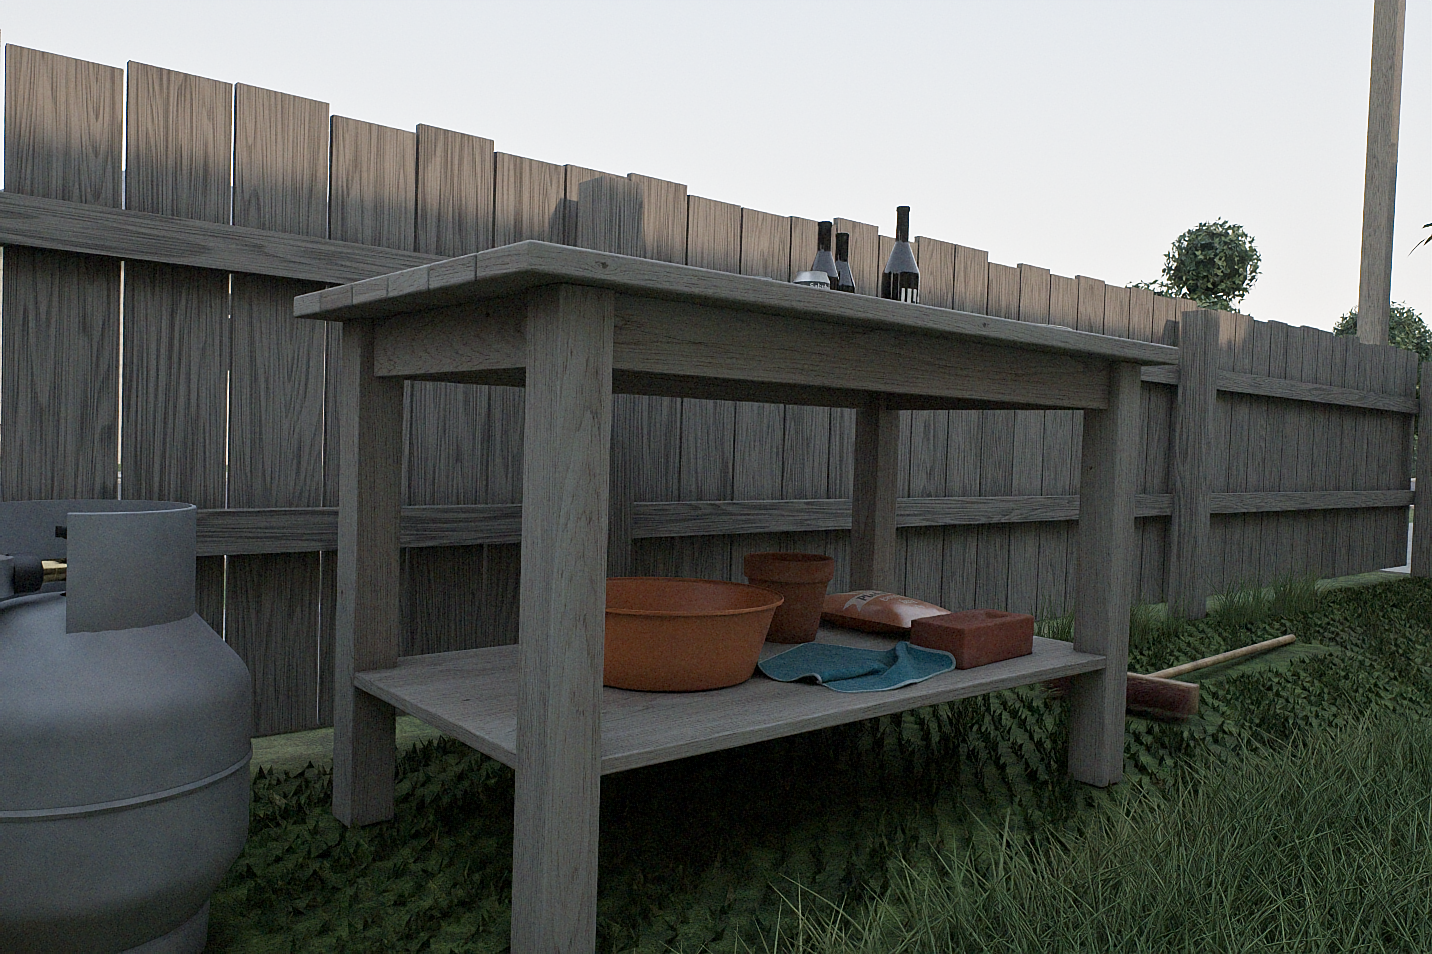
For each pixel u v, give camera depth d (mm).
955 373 1495
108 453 1610
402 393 1494
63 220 1520
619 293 1124
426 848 1413
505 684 1425
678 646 1381
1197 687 2244
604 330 1088
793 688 1457
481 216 1988
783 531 2530
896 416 2175
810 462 2577
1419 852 1309
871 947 970
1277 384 4149
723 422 2393
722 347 1218
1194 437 3597
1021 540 3163
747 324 1241
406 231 1896
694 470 2346
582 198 2059
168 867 1008
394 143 1874
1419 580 5032
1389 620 3663
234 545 1690
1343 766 1663
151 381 1643
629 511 2073
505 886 1314
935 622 1657
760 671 1558
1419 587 4783
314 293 1424
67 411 1573
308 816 1528
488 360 1211
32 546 1124
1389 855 1229
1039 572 3231
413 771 1739
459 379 1572
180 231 1619
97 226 1548
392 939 1165
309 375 1798
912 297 2091
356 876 1322
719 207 2357
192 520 1101
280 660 1789
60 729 947
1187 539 3614
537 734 1083
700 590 1674
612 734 1203
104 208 1553
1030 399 1615
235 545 1691
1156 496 3579
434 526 1908
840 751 1938
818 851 1434
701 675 1406
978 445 3005
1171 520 3746
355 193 1834
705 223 2333
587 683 1095
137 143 1616
